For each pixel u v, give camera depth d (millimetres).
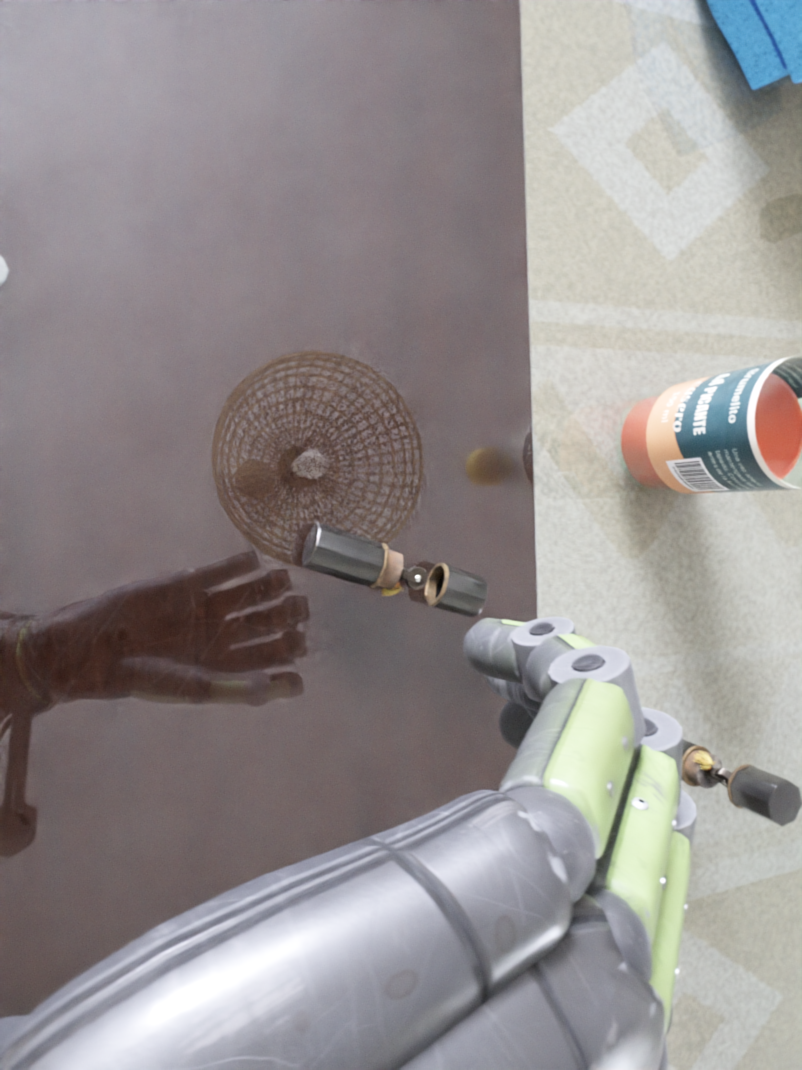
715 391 303
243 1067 68
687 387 325
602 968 90
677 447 319
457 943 78
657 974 112
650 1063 94
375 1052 73
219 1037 69
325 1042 71
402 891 80
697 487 328
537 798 93
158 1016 69
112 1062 67
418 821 90
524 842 85
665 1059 105
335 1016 72
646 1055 92
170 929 78
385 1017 74
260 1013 70
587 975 88
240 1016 70
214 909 79
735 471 298
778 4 346
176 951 74
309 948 74
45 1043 69
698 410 308
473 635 154
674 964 117
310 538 298
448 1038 79
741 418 285
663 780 125
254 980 72
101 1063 67
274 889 81
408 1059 77
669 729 137
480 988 80
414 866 82
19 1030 72
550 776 97
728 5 368
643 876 105
